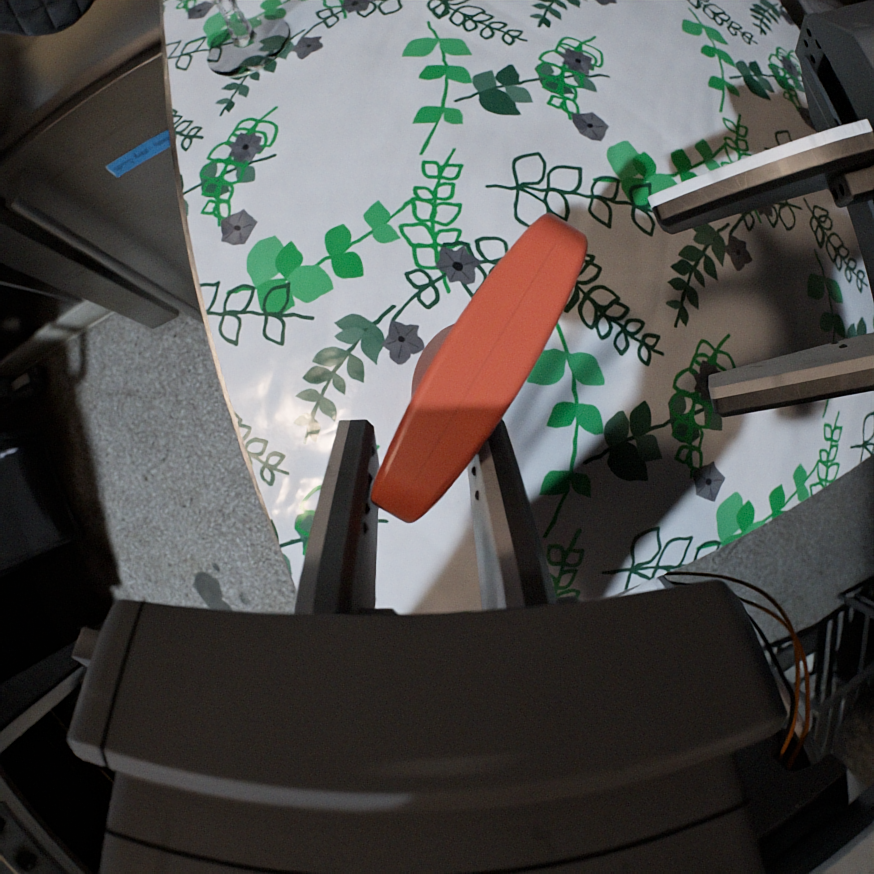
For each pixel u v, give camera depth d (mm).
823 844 133
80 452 1127
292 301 234
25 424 1113
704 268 236
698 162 229
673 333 239
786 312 239
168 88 217
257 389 237
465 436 81
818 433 247
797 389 81
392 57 220
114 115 419
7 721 632
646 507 248
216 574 1168
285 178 227
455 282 235
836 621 1245
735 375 99
